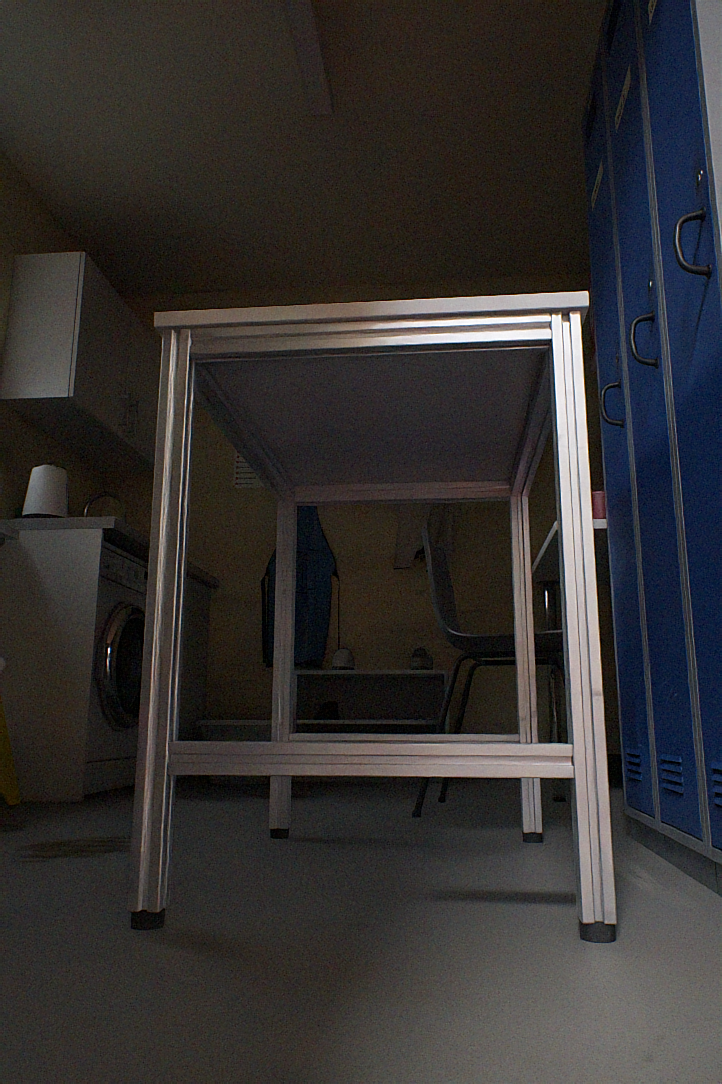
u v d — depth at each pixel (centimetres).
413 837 177.4
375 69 282.6
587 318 404.6
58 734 257.2
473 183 342.3
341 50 274.6
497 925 100.8
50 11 259.8
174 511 109.4
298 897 116.6
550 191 347.4
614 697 364.1
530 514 386.0
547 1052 62.1
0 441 317.0
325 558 387.8
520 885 125.5
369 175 337.5
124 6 257.9
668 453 137.1
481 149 322.0
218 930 98.1
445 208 359.0
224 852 156.5
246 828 191.7
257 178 339.5
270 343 113.4
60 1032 65.9
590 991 76.2
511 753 98.3
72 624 264.7
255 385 134.7
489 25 264.7
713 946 91.6
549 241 383.5
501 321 110.7
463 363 126.3
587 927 93.8
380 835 180.4
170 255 395.7
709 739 118.2
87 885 124.8
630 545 167.5
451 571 384.0
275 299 424.7
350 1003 72.8
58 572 269.1
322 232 376.9
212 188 345.9
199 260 400.0
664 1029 66.8
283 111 302.2
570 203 355.4
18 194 334.2
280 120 306.7
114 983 78.2
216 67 281.9
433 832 185.5
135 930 98.0
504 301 110.2
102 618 274.7
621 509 175.5
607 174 183.1
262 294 426.1
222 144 319.5
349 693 374.5
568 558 102.7
